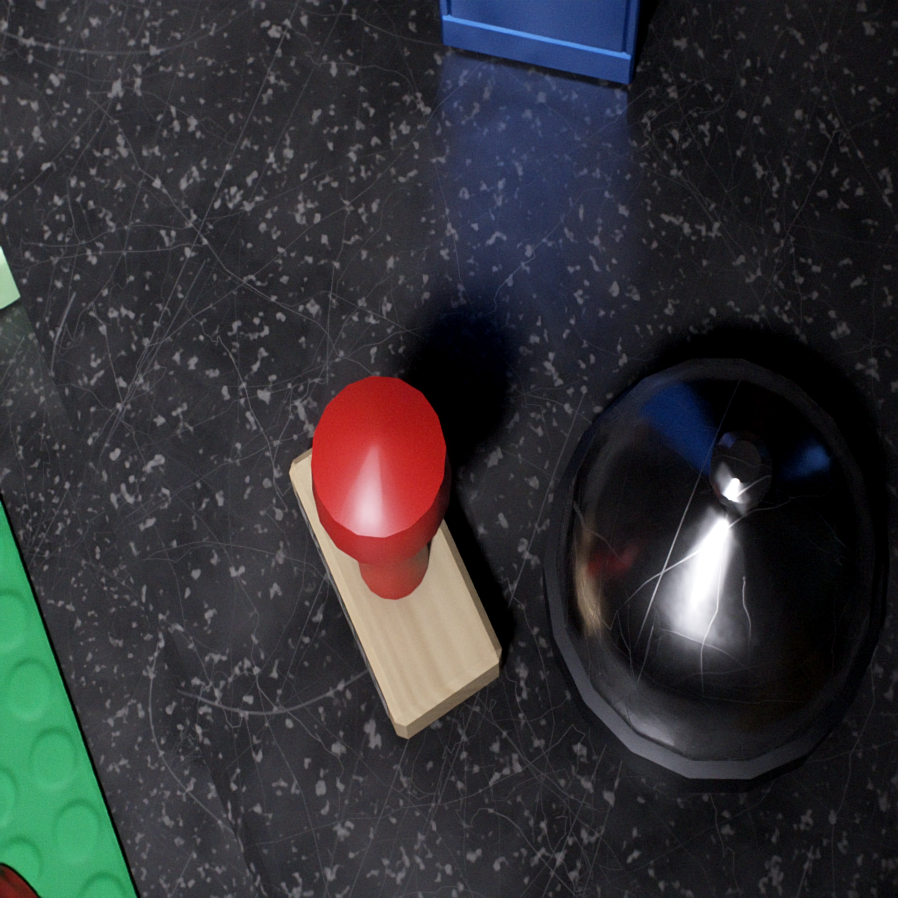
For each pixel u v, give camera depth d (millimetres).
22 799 595
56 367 459
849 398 450
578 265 462
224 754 427
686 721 398
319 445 372
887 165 468
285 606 437
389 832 421
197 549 442
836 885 415
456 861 419
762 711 395
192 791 598
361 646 423
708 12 482
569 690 430
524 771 425
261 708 430
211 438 450
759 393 403
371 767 426
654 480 395
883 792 421
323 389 454
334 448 370
